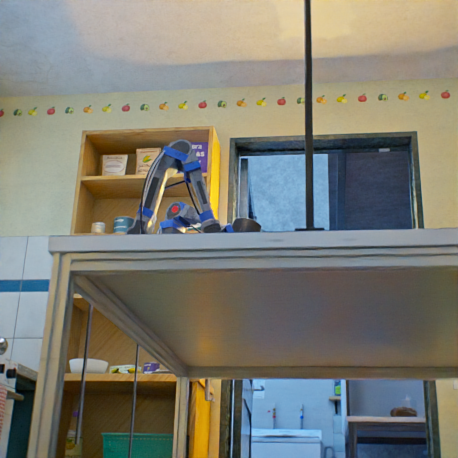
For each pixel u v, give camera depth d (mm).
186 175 2039
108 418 3087
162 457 2724
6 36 3292
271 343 2251
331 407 6244
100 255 1474
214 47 3331
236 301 1804
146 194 1947
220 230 1922
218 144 3437
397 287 1658
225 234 1447
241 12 3091
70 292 1478
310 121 1555
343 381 4652
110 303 1737
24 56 3436
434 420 2934
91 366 2917
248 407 3665
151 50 3365
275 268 1422
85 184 3329
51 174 3579
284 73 3516
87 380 2813
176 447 2553
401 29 3173
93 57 3429
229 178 3450
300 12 3082
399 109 3482
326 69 3475
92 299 1681
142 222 1920
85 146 3361
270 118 3548
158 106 3651
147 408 3083
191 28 3203
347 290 1691
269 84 3610
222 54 3381
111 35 3265
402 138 3441
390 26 3156
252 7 3059
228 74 3536
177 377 2645
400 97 3504
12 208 3534
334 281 1627
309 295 1738
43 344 1418
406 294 1709
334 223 5140
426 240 1392
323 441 6148
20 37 3296
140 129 3345
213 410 3058
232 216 3375
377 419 4278
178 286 1694
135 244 1463
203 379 2838
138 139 3412
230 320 1988
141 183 3304
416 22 3125
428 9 3043
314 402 6277
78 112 3695
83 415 3105
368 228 5255
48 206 3514
